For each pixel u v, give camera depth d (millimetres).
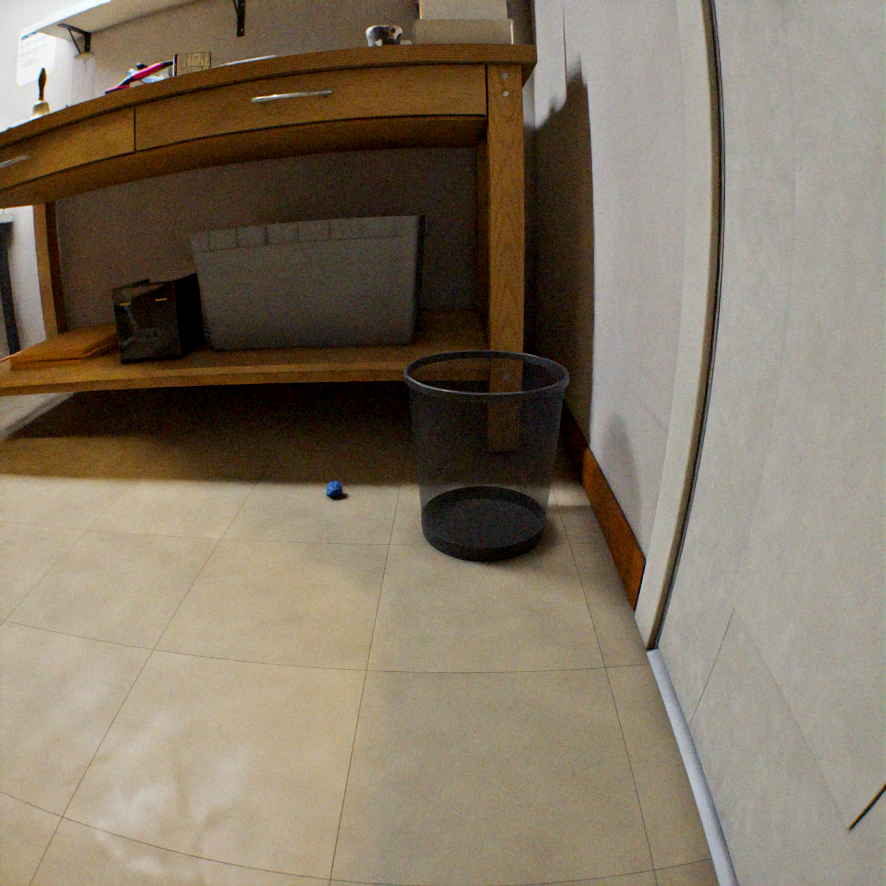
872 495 286
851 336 305
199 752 561
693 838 432
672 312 664
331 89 979
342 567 922
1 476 1243
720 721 481
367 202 1777
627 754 552
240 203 1786
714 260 517
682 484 617
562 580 873
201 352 1410
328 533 1020
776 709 380
